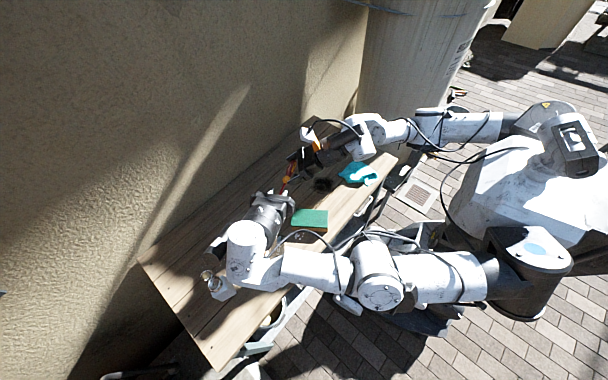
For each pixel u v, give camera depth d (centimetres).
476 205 52.0
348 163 111.4
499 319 147.2
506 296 40.0
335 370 138.2
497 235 43.7
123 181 72.2
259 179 109.3
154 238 93.9
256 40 80.8
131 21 53.9
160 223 92.1
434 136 70.8
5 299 65.0
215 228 96.7
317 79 118.8
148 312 116.6
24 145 51.5
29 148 52.4
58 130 54.5
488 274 39.8
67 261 72.4
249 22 75.4
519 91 266.3
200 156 89.3
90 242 74.7
